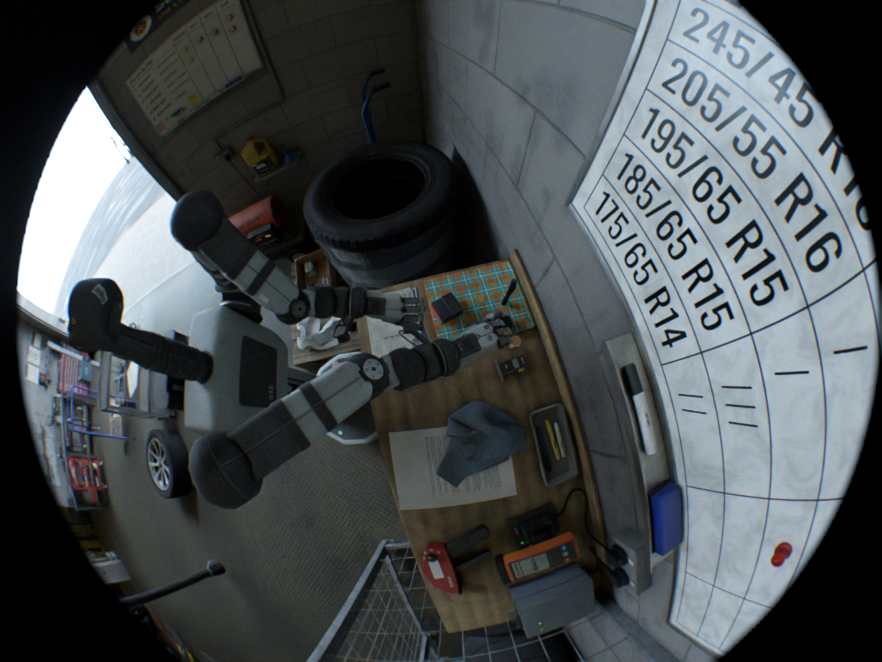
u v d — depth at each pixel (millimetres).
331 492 1283
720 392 165
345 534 1184
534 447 567
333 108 1164
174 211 181
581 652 406
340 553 1128
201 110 681
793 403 67
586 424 516
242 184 1374
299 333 1485
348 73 966
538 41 244
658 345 263
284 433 218
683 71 84
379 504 1269
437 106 1020
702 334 188
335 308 461
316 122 1212
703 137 111
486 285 708
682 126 128
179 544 869
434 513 515
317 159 1492
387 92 1177
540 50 256
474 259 1252
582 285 437
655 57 100
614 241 305
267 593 892
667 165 171
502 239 792
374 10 609
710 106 83
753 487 91
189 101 561
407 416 599
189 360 291
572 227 414
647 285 264
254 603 805
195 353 310
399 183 1112
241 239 276
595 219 330
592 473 492
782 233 69
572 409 551
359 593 633
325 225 774
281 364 538
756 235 98
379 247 785
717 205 131
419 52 937
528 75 326
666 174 178
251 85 751
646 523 210
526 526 463
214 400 328
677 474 224
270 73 746
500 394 614
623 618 235
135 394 971
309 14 498
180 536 918
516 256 688
